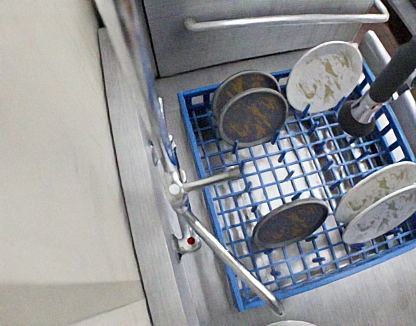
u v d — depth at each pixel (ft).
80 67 1.342
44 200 0.689
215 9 2.166
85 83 1.381
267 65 2.838
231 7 2.182
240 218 2.331
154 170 1.989
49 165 0.769
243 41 2.596
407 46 0.995
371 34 2.693
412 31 5.762
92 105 1.433
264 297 1.496
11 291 0.440
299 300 2.179
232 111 2.212
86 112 1.290
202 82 2.776
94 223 1.030
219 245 1.614
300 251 2.246
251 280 1.530
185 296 1.723
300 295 2.191
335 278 1.917
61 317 0.582
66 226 0.781
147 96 0.849
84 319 0.706
